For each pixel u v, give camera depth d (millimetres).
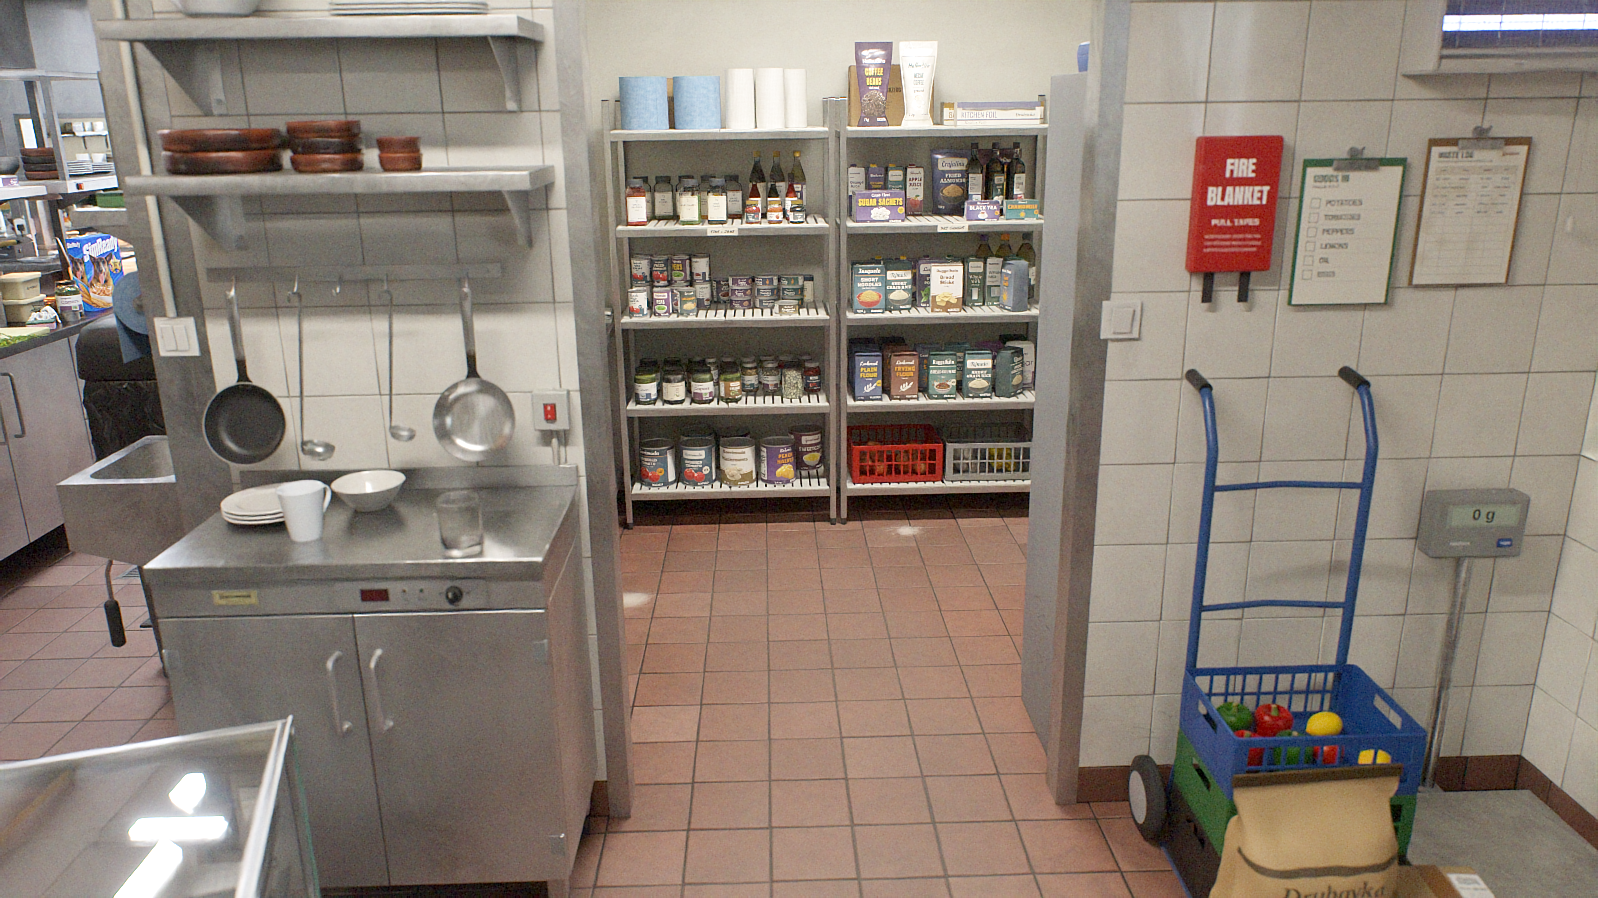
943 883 2613
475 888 2616
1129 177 2447
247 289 2459
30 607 4144
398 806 2337
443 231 2436
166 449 3081
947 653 3707
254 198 2404
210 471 2575
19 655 3776
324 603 2203
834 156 4405
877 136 4388
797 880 2631
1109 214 2467
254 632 2214
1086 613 2745
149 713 3400
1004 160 4761
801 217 4510
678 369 4684
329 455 2455
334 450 2467
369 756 2301
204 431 2417
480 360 2520
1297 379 2591
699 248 4937
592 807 2863
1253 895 2136
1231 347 2564
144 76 2325
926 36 4711
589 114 2429
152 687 3554
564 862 2389
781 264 4969
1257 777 2123
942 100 4788
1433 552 2631
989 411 5193
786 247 4948
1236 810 2327
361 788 2322
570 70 2347
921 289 4736
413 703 2270
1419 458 2659
